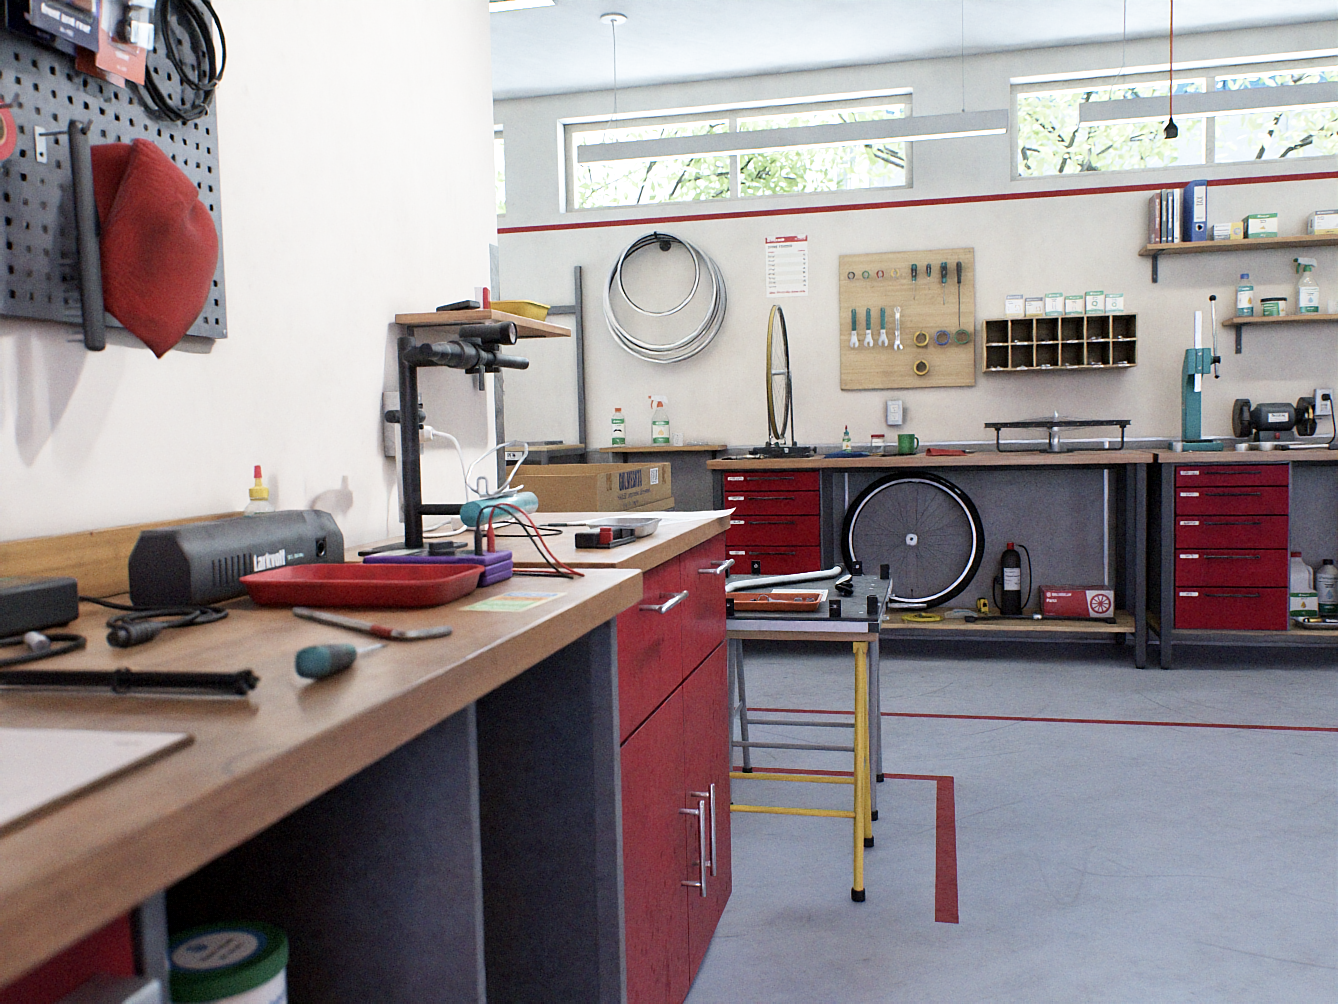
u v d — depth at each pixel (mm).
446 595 1224
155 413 1470
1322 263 5172
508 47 5345
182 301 1329
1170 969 2249
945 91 5499
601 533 1772
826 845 2951
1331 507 5232
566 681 1622
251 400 1675
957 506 5619
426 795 1047
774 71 5648
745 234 5770
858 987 2208
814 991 2197
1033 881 2691
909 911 2543
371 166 2035
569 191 6092
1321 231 5010
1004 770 3541
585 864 1634
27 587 1105
